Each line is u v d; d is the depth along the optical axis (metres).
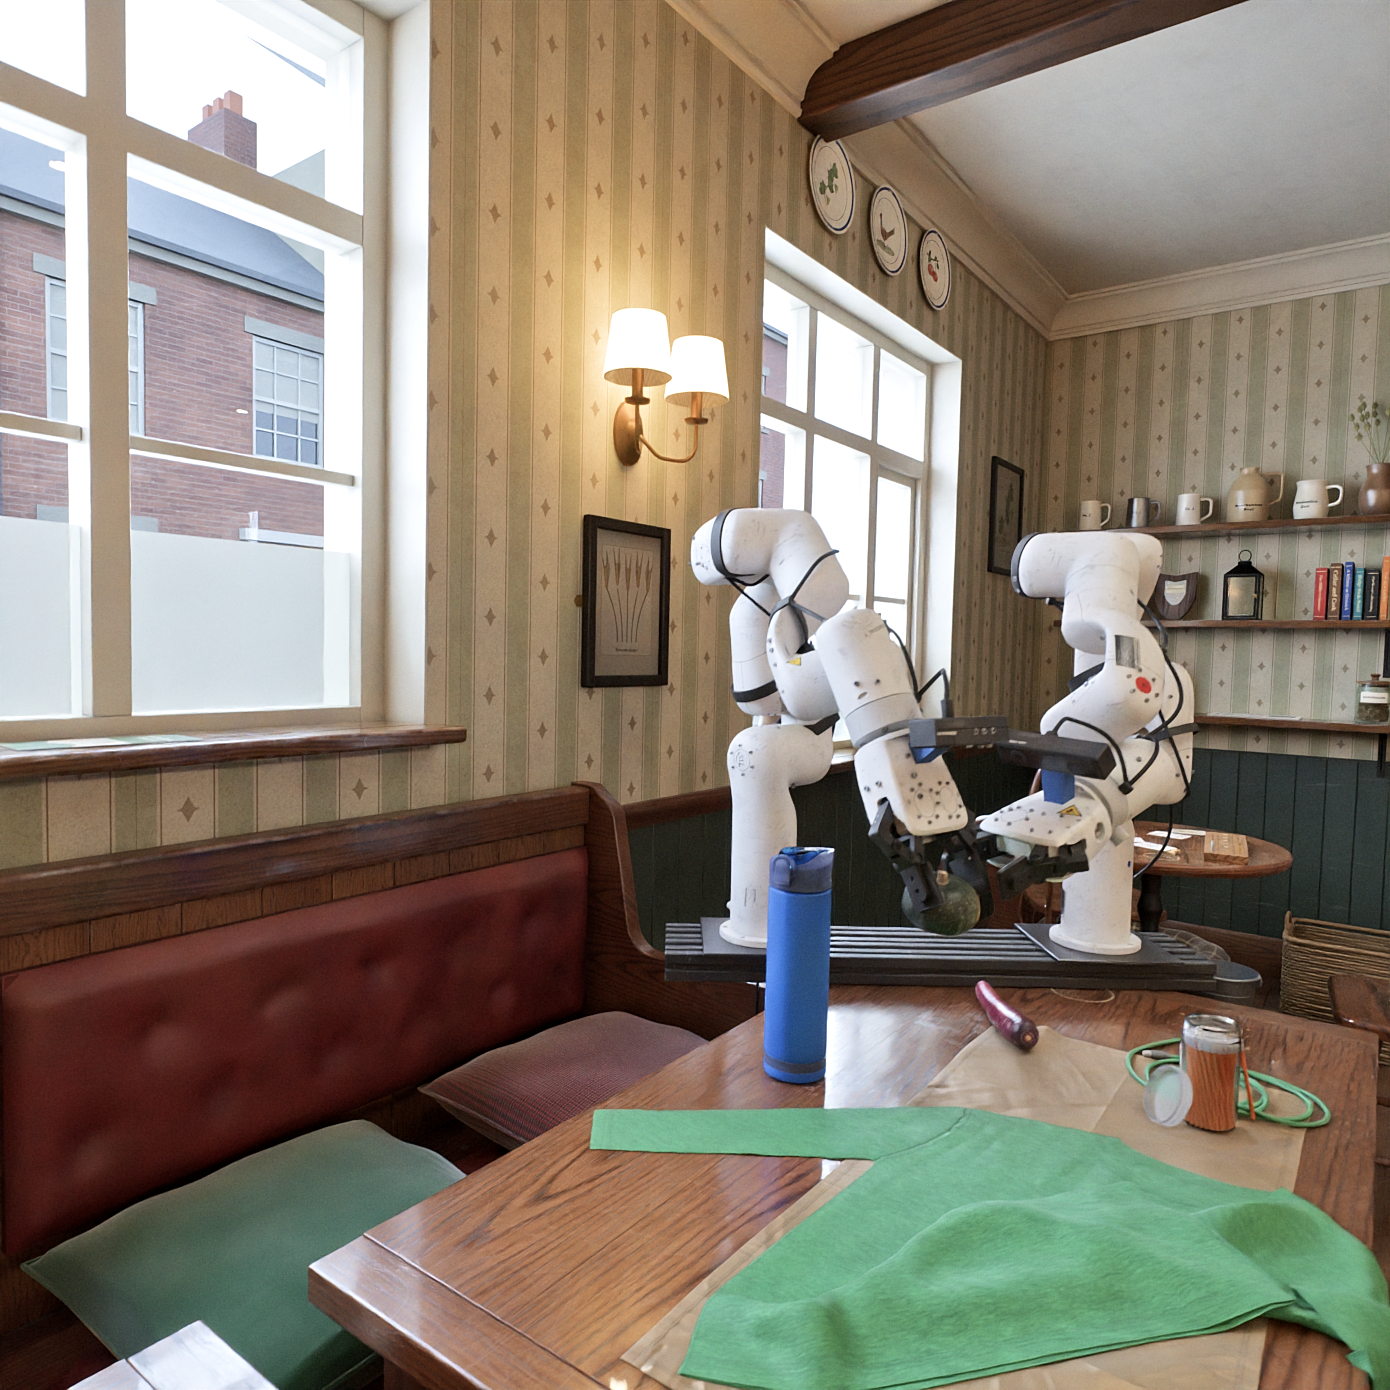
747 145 2.260
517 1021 1.648
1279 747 3.643
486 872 1.601
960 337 3.351
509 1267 0.727
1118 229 3.326
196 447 1.407
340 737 1.393
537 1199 0.816
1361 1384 0.628
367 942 1.400
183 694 1.420
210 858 1.233
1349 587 3.356
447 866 1.562
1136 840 2.473
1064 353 4.072
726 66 2.178
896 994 1.324
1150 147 2.787
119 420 1.301
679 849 2.186
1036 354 4.015
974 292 3.433
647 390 2.013
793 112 2.399
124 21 1.281
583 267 1.843
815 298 2.760
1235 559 3.713
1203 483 3.771
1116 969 1.360
